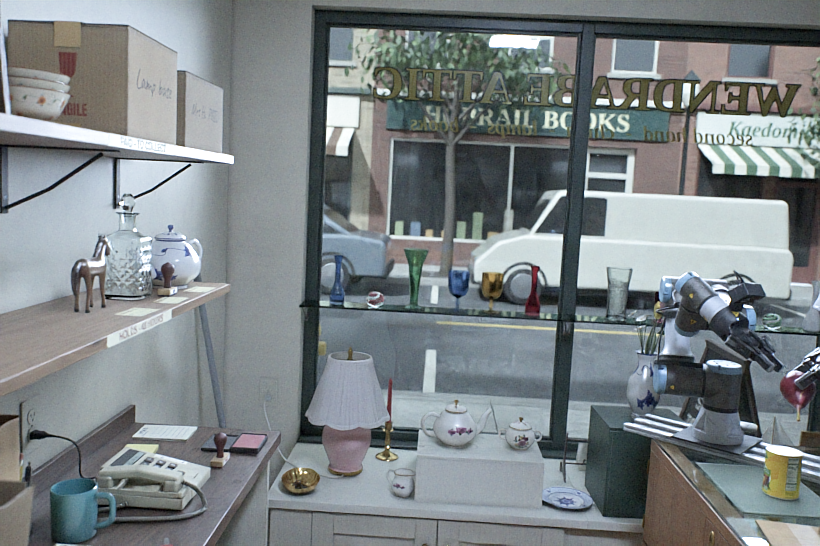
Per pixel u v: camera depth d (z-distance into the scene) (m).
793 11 2.701
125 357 1.988
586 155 2.877
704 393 1.970
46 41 1.323
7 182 1.392
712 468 1.840
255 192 2.862
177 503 1.494
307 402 3.013
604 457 2.417
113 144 1.235
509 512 2.403
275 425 2.957
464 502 2.446
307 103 2.816
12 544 0.881
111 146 1.232
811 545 1.436
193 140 1.695
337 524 2.421
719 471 1.821
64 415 1.672
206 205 2.606
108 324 1.350
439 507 2.414
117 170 1.861
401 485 2.454
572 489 2.576
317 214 2.930
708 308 1.728
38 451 1.569
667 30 2.796
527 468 2.424
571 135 2.873
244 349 2.930
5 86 1.012
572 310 2.924
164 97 1.507
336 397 2.551
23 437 1.498
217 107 1.860
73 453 1.691
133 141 1.314
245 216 2.873
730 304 1.701
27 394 1.514
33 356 1.086
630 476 2.389
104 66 1.324
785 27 2.764
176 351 2.381
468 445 2.551
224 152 2.786
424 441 2.569
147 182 2.072
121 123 1.334
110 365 1.898
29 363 1.045
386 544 2.429
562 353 2.943
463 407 2.534
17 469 1.243
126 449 1.666
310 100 2.858
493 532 2.400
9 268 1.426
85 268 1.435
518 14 2.769
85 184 1.712
